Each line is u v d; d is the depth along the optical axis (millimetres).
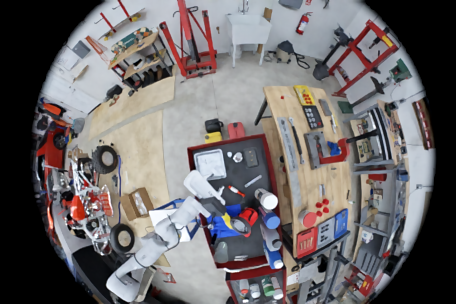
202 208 369
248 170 659
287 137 772
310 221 611
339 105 1623
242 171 659
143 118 1597
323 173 743
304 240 662
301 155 742
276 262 378
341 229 661
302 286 528
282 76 1699
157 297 1046
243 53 1786
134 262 189
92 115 1684
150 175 1469
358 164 1347
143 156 1508
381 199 981
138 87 1659
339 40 962
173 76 1708
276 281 477
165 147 1530
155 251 251
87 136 1598
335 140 779
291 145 764
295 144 773
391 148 654
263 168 660
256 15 935
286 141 768
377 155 1195
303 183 736
